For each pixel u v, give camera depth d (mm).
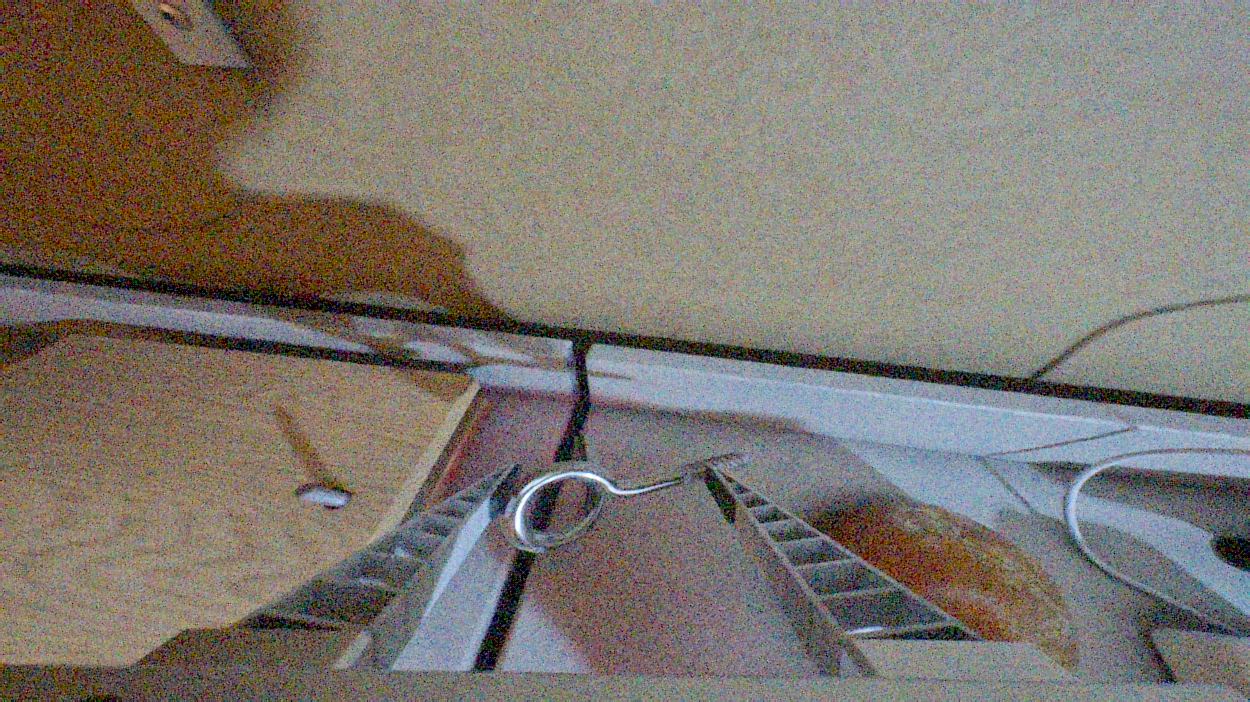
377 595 73
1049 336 188
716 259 176
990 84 104
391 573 84
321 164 162
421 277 224
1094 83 100
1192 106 102
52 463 189
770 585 90
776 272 177
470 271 212
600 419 271
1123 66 97
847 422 237
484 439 258
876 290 178
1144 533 221
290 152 159
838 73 107
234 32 121
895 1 92
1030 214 134
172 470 188
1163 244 137
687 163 137
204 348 247
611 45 109
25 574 155
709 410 254
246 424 207
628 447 256
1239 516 229
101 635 142
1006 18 92
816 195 140
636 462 248
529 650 179
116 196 201
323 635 59
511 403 280
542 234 179
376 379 231
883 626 75
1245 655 156
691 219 158
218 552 162
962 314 183
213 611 147
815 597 73
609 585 198
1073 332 183
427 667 174
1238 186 117
